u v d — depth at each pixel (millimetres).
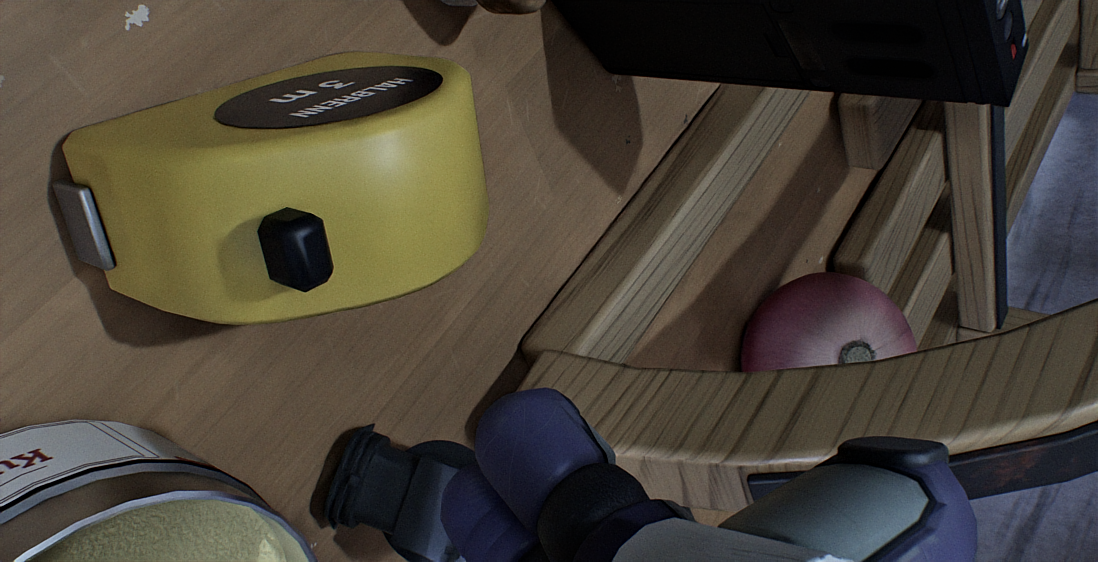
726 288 392
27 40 164
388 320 244
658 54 272
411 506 228
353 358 237
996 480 220
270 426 221
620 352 293
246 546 185
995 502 583
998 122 499
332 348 231
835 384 237
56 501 151
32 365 175
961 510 84
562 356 274
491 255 271
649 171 329
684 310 367
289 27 204
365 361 240
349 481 229
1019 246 719
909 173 493
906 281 539
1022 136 717
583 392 262
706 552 74
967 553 83
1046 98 739
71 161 167
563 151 288
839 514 78
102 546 161
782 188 417
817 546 74
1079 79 755
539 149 279
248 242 154
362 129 153
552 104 280
